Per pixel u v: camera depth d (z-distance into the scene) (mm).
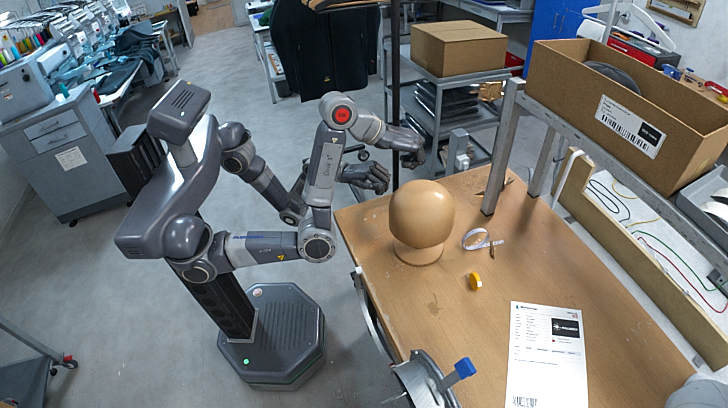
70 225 2329
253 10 3618
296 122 3242
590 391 647
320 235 733
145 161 763
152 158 793
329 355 1603
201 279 736
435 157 2155
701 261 917
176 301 1836
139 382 1457
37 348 1251
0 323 1061
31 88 1675
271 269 2001
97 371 1477
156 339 1649
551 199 1192
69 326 1670
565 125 652
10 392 1136
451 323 821
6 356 1467
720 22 1700
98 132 2067
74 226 2342
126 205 2499
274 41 1616
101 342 1610
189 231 676
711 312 775
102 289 1887
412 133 723
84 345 1585
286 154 2855
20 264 2037
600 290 843
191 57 5324
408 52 2215
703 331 674
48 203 2096
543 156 1014
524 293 865
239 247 728
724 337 616
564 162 1093
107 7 2897
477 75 1873
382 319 852
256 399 1435
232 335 1372
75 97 1792
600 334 748
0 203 2299
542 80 683
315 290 1887
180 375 1505
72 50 2115
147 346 1614
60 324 1675
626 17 2440
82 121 1880
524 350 746
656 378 635
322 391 1468
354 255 995
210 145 874
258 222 2290
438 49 1753
